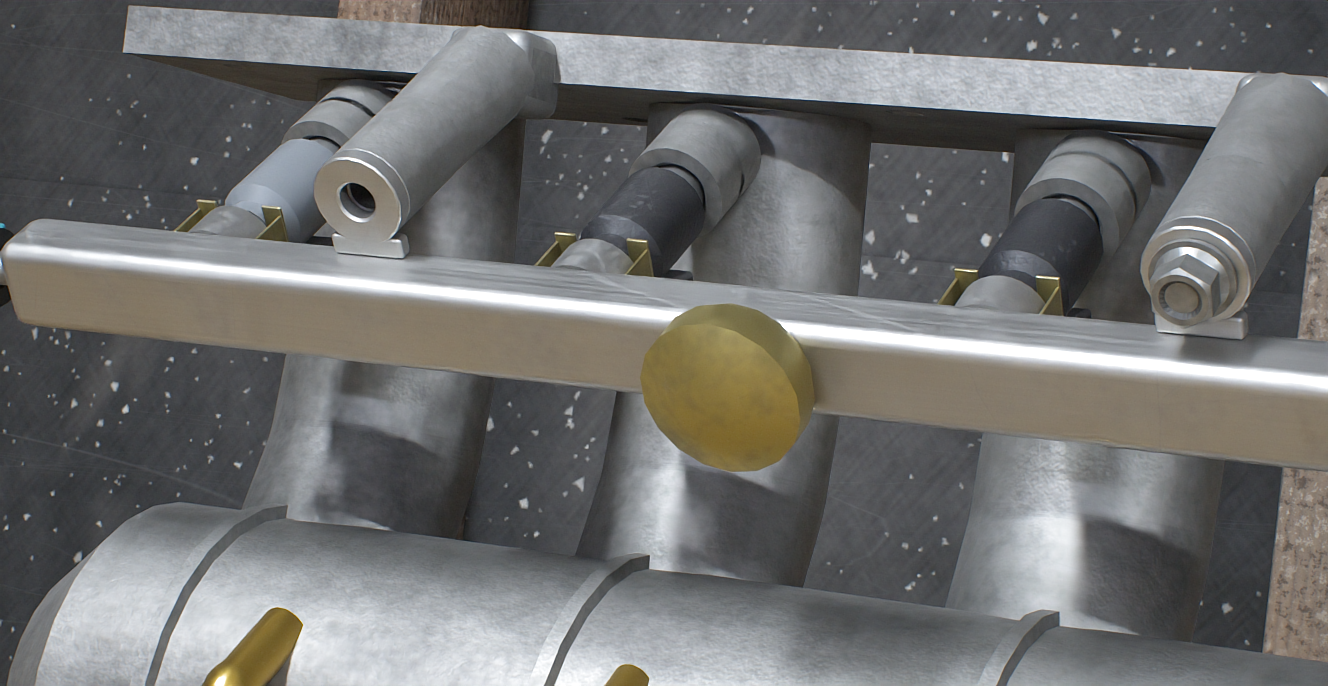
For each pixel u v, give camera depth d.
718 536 0.753
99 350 1.455
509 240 0.817
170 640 0.754
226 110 1.440
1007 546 0.725
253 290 0.720
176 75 1.453
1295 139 0.656
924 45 1.300
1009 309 0.661
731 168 0.746
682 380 0.659
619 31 1.360
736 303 0.675
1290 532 1.131
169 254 0.733
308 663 0.738
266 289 0.719
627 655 0.713
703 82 0.749
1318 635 1.124
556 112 0.839
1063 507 0.722
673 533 0.755
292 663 0.739
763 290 0.678
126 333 0.745
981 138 0.778
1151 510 0.720
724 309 0.659
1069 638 0.697
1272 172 0.645
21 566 1.463
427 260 0.712
